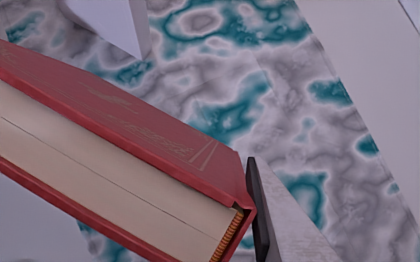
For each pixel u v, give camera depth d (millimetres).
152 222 88
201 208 87
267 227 81
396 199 431
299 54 460
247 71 449
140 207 88
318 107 448
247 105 440
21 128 90
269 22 469
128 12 326
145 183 88
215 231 87
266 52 458
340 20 482
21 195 391
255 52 457
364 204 426
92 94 135
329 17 481
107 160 89
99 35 438
